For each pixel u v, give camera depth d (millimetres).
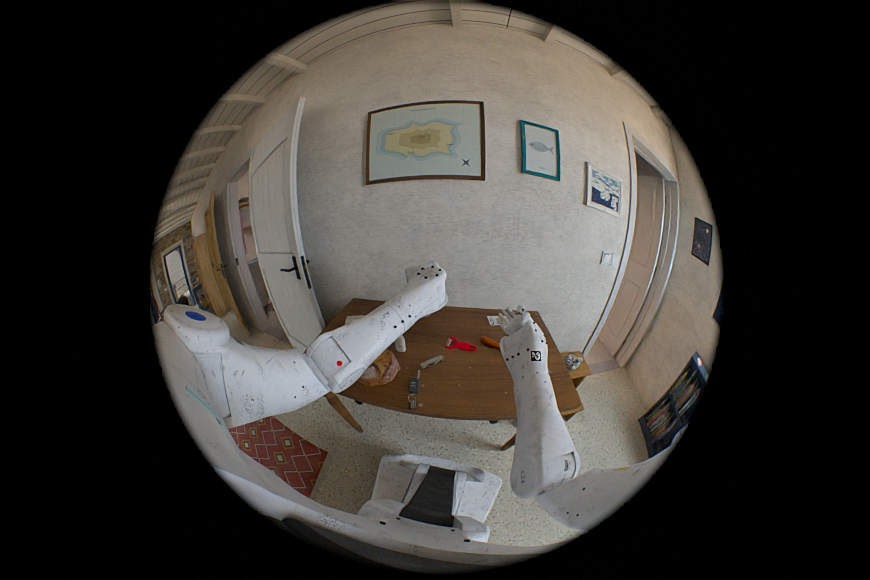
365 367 297
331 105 512
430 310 438
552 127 481
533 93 400
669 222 448
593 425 700
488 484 391
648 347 773
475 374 564
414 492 259
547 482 98
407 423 986
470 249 833
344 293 1055
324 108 518
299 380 164
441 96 498
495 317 865
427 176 691
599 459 409
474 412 433
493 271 865
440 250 855
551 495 68
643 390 648
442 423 994
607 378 1043
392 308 364
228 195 789
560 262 784
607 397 864
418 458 561
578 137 462
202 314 60
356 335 297
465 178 675
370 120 569
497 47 241
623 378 952
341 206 807
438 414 432
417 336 747
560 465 116
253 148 573
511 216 733
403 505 157
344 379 242
